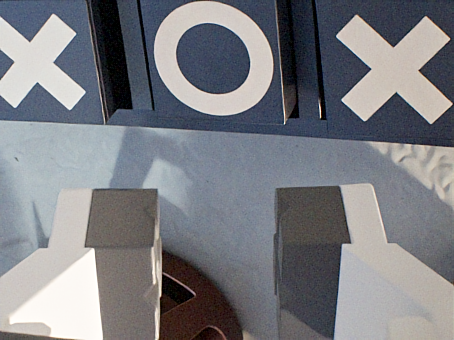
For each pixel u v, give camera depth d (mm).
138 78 379
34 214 467
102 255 142
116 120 392
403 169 385
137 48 372
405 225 397
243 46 336
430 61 313
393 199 393
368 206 144
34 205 465
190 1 335
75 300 140
